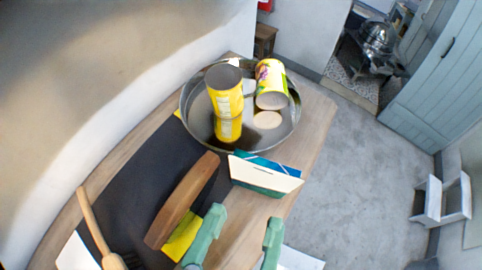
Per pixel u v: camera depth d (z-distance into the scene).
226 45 0.547
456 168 0.882
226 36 0.522
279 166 0.215
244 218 0.269
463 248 0.347
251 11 0.561
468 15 0.474
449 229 0.607
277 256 0.139
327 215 1.010
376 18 1.462
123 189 0.262
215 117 0.395
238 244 0.238
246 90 0.457
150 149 0.327
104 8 0.179
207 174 0.210
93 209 0.217
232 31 0.534
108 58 0.232
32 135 0.121
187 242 0.228
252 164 0.192
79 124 0.218
